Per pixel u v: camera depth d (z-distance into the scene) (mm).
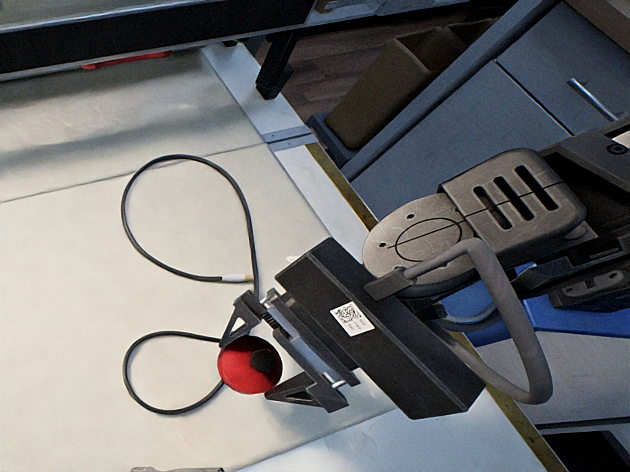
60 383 419
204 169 540
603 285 430
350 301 188
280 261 494
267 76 563
